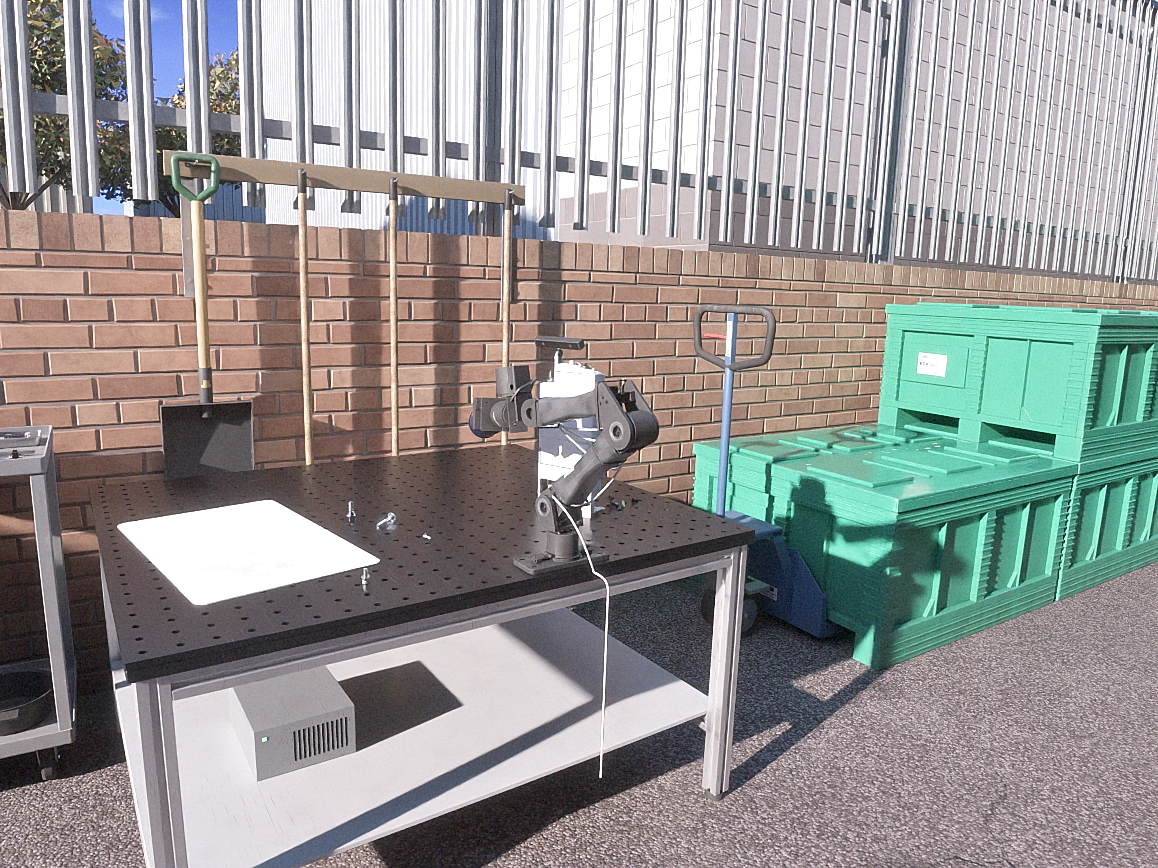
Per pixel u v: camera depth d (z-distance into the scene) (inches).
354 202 99.85
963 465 116.54
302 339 95.39
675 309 128.53
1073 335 123.50
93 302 84.55
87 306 84.30
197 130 88.90
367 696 75.73
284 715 63.63
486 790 62.03
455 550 63.37
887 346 153.42
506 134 109.69
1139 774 80.69
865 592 104.07
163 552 60.26
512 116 109.43
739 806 75.00
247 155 92.04
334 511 73.05
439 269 105.53
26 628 86.11
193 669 45.00
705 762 76.00
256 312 93.94
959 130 164.90
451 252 106.02
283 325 95.87
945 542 108.72
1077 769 81.60
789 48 134.87
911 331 149.92
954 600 112.73
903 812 74.43
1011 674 102.83
